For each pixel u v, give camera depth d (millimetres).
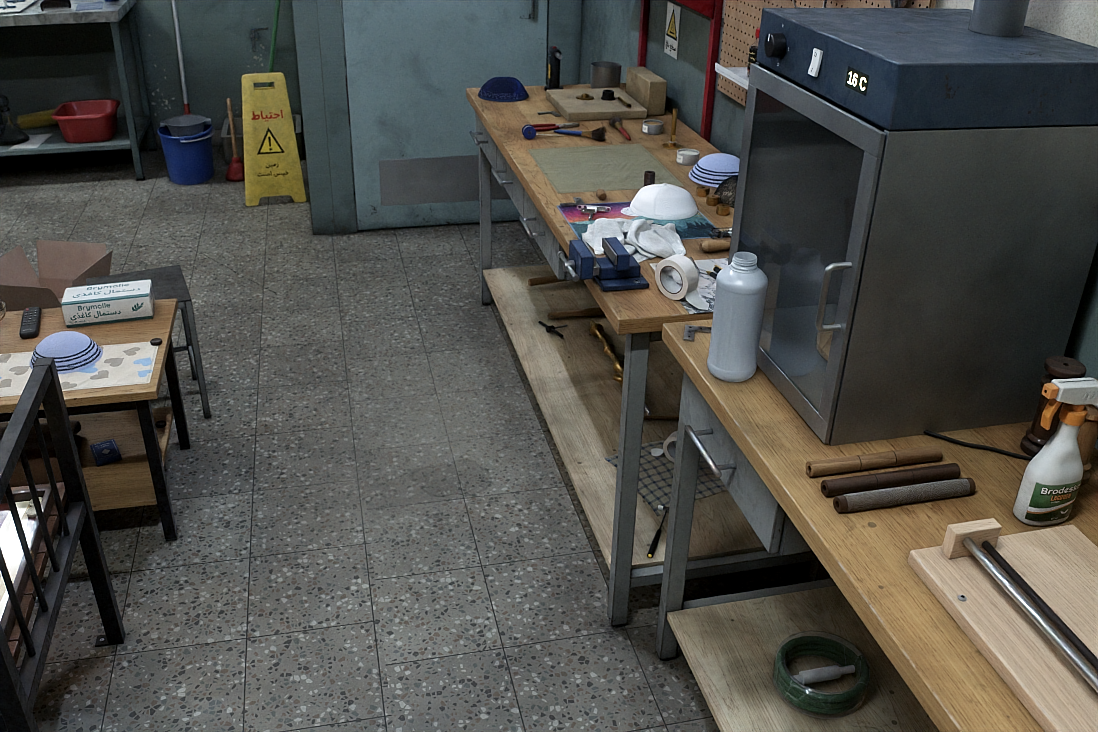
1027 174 1382
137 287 2709
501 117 3213
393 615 2392
